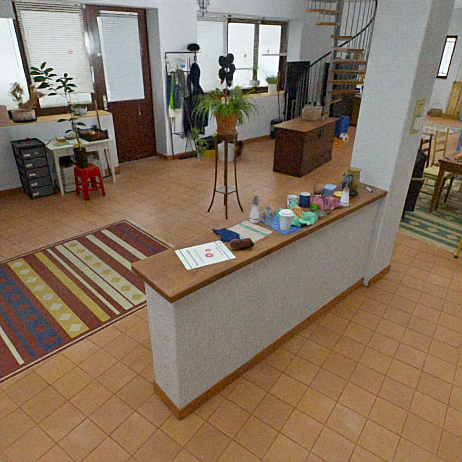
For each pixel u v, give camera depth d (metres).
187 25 6.120
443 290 3.530
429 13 2.501
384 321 3.117
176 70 6.225
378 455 2.115
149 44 6.132
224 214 4.859
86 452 2.080
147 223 4.566
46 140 5.264
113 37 5.712
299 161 6.090
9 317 3.017
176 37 6.062
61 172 5.180
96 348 2.757
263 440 2.172
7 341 2.787
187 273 1.940
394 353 2.804
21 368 2.572
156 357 2.255
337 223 2.780
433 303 3.351
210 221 4.667
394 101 2.834
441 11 2.601
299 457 2.091
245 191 5.590
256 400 2.408
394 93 2.816
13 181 5.159
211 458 2.071
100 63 5.741
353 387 2.520
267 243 2.245
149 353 2.730
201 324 2.084
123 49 5.877
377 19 2.747
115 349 2.754
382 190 3.085
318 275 2.867
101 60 5.736
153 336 2.187
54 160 5.030
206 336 2.156
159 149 6.889
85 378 2.518
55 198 5.148
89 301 3.224
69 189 5.320
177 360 2.054
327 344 2.865
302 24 7.924
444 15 2.653
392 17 2.669
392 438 2.207
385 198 3.126
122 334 2.892
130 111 6.360
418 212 5.097
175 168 6.428
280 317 2.687
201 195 5.402
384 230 3.316
